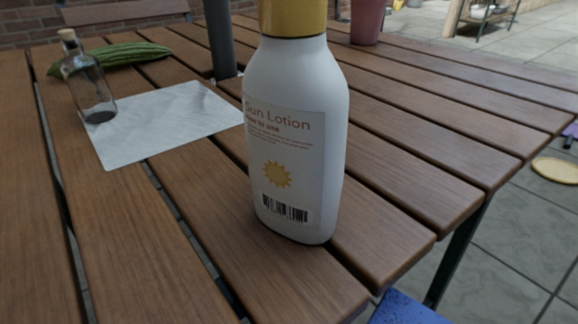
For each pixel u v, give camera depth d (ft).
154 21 9.158
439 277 2.357
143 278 0.648
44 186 0.899
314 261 0.674
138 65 1.759
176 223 0.775
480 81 1.473
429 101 1.308
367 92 1.400
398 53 1.845
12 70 1.729
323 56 0.490
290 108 0.510
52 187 0.901
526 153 0.988
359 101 1.321
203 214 0.796
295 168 0.577
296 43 0.465
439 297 2.449
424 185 0.871
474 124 1.143
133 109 1.293
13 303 0.609
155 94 1.415
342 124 0.533
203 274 0.653
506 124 1.139
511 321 2.895
